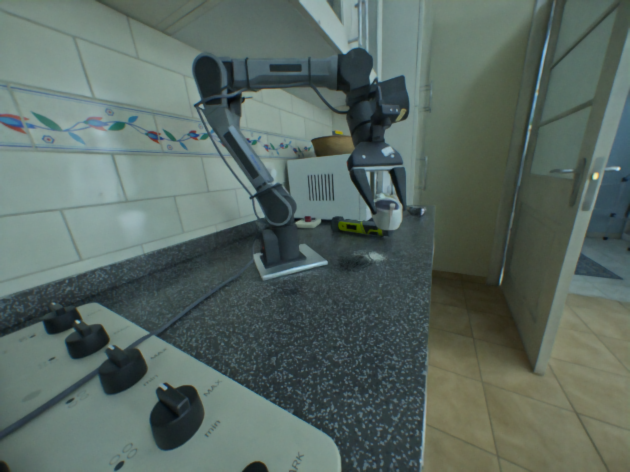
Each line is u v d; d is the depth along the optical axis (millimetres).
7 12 338
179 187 578
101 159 441
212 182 661
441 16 1631
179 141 569
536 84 1501
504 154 1678
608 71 798
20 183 358
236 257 586
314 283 419
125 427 187
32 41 359
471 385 1099
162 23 488
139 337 295
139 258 497
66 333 314
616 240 2762
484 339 1376
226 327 312
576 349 1263
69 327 321
